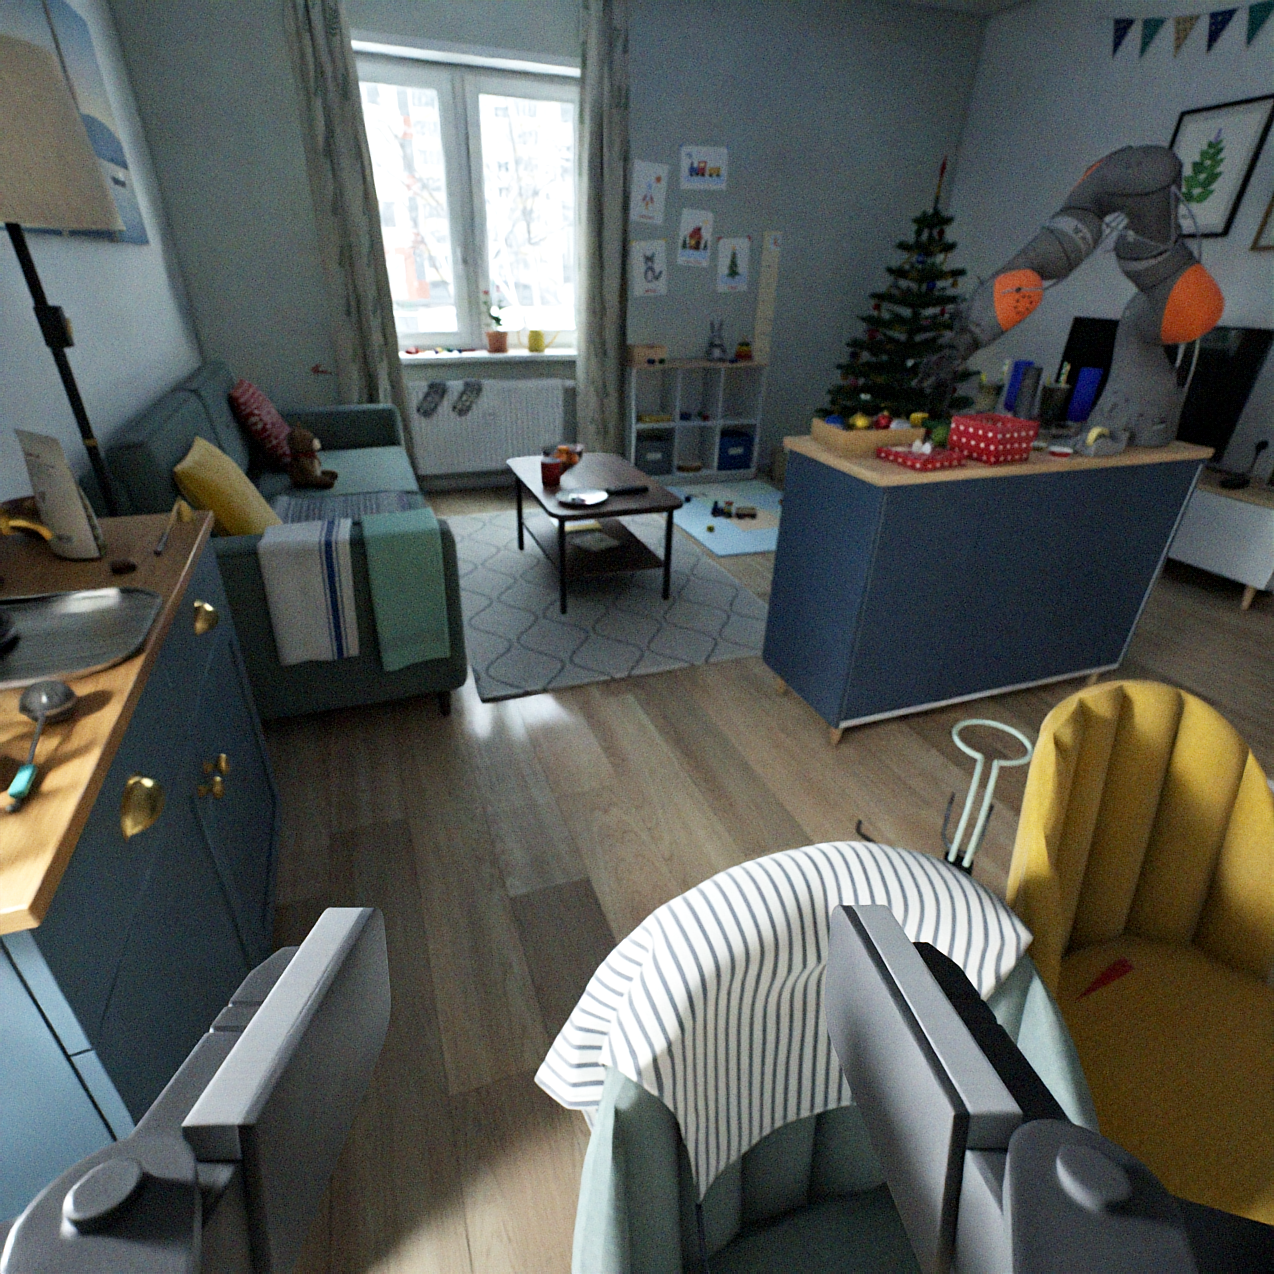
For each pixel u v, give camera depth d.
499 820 1.847
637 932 0.586
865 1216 0.705
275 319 3.726
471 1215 1.080
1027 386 1.974
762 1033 0.599
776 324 4.677
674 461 4.560
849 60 4.093
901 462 1.797
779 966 0.565
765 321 4.635
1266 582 2.967
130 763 0.794
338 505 2.639
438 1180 1.119
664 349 4.324
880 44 4.111
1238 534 3.035
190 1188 0.059
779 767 2.064
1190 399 3.304
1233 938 0.959
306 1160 0.077
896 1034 0.080
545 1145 1.166
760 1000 0.581
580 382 4.272
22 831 0.592
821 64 4.052
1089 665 2.366
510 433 4.326
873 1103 0.087
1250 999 0.922
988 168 4.373
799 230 4.443
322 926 0.094
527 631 2.768
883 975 0.085
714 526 3.906
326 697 2.040
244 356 3.755
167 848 0.869
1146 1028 0.877
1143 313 1.994
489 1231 1.063
